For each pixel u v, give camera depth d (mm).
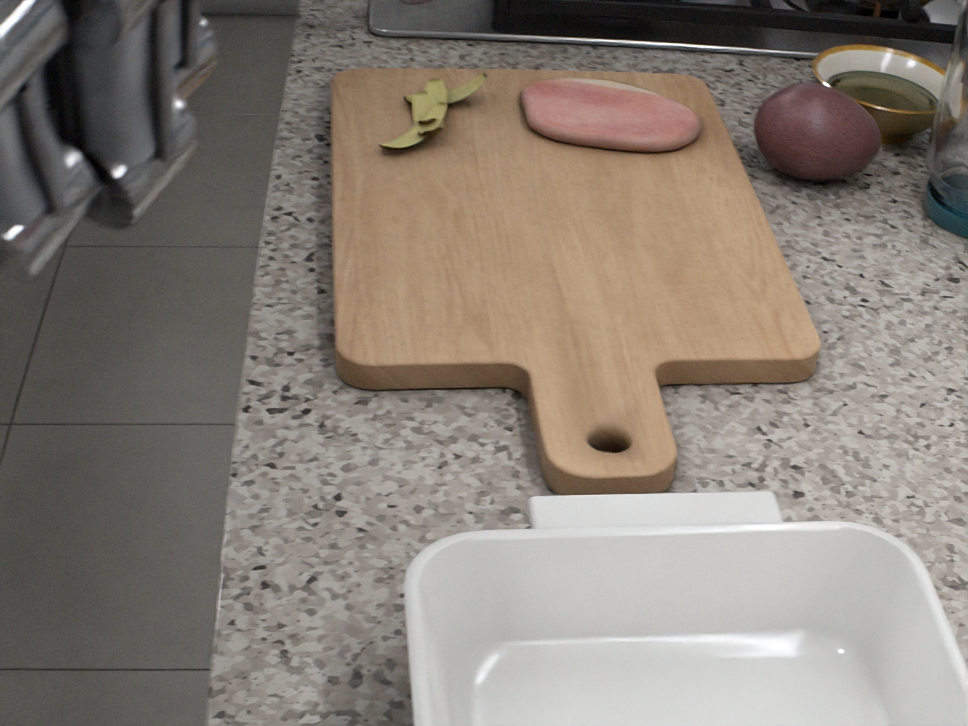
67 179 191
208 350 2144
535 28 1035
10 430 1946
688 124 914
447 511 667
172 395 2057
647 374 737
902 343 825
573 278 789
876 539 616
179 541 1853
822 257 877
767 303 801
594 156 888
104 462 1934
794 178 942
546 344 742
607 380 729
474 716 576
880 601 620
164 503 1898
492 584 587
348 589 622
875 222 918
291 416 697
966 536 714
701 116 948
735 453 731
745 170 940
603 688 598
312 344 739
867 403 779
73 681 1658
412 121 887
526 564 586
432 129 869
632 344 754
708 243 836
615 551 594
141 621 1745
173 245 2326
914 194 953
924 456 754
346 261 768
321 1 1035
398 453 690
